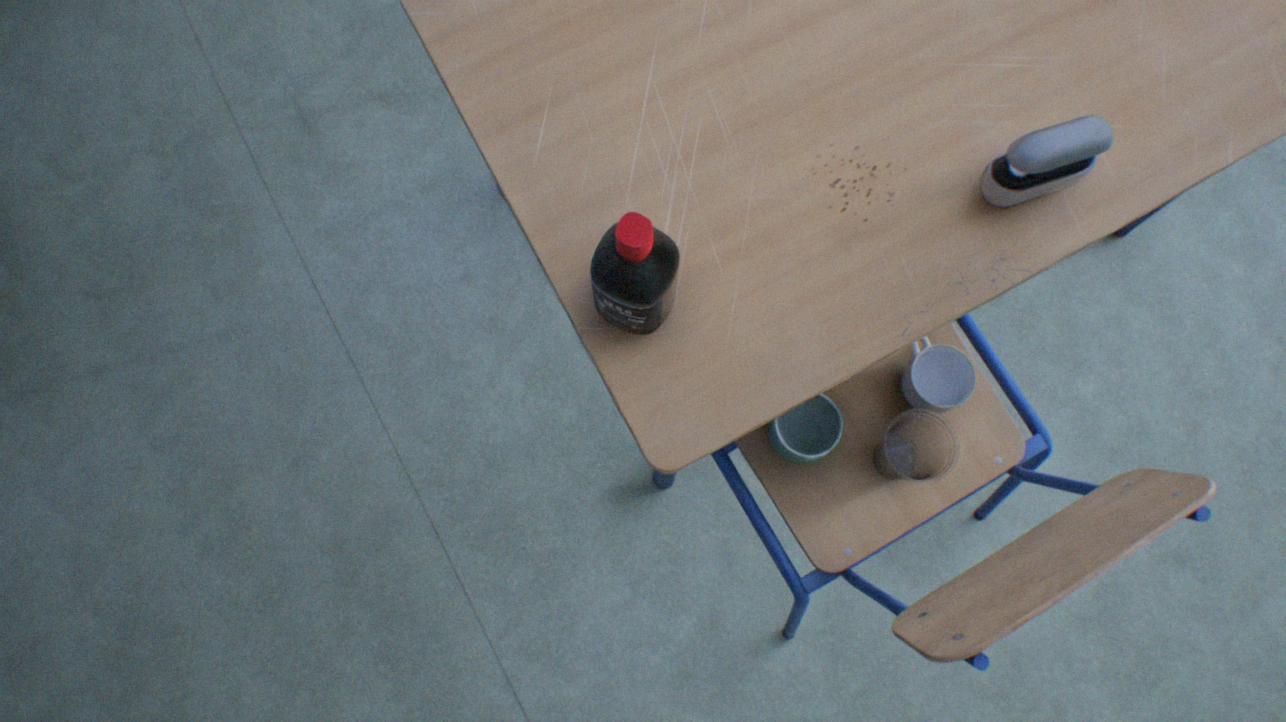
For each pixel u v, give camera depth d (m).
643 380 1.073
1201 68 1.165
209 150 1.960
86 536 1.778
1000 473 1.350
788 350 1.081
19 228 1.922
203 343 1.866
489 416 1.833
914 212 1.120
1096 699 1.714
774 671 1.726
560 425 1.829
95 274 1.899
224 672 1.723
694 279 1.101
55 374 1.851
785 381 1.073
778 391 1.070
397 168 1.951
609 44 1.170
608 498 1.796
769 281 1.100
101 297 1.887
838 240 1.112
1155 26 1.179
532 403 1.838
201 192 1.939
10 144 1.966
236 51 2.013
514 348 1.864
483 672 1.725
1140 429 1.828
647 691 1.718
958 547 1.777
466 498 1.796
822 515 1.335
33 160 1.957
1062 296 1.889
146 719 1.703
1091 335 1.871
